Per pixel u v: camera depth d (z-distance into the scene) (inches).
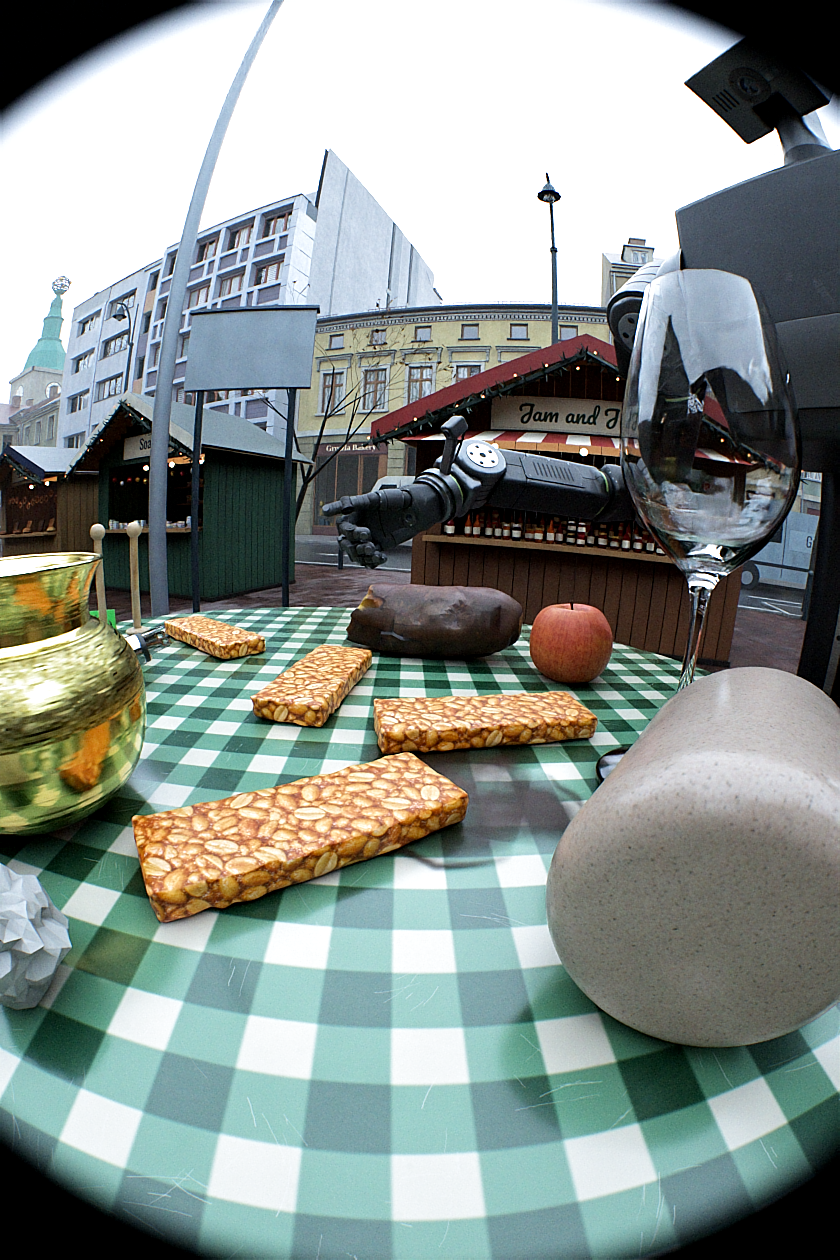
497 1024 3.54
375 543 21.08
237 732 9.52
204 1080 2.55
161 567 70.85
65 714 4.68
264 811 6.02
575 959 3.39
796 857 2.24
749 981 2.40
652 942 2.93
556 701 10.67
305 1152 2.06
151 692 11.12
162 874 4.48
